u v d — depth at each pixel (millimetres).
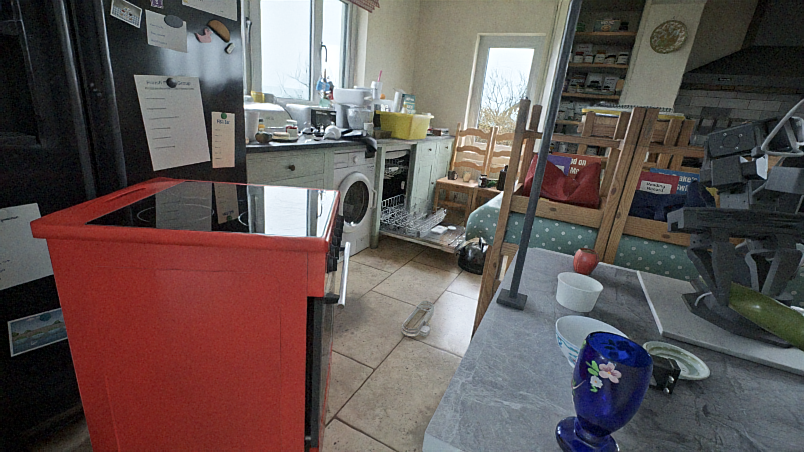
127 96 1079
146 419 908
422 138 3184
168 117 1196
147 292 803
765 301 399
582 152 1892
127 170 1123
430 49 4092
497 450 442
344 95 2794
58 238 738
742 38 2925
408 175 3418
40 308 1005
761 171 426
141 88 1106
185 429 930
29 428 1044
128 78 1071
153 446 937
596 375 402
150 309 816
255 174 1715
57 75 929
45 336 1028
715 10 2959
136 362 855
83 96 995
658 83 2771
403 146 3186
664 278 999
